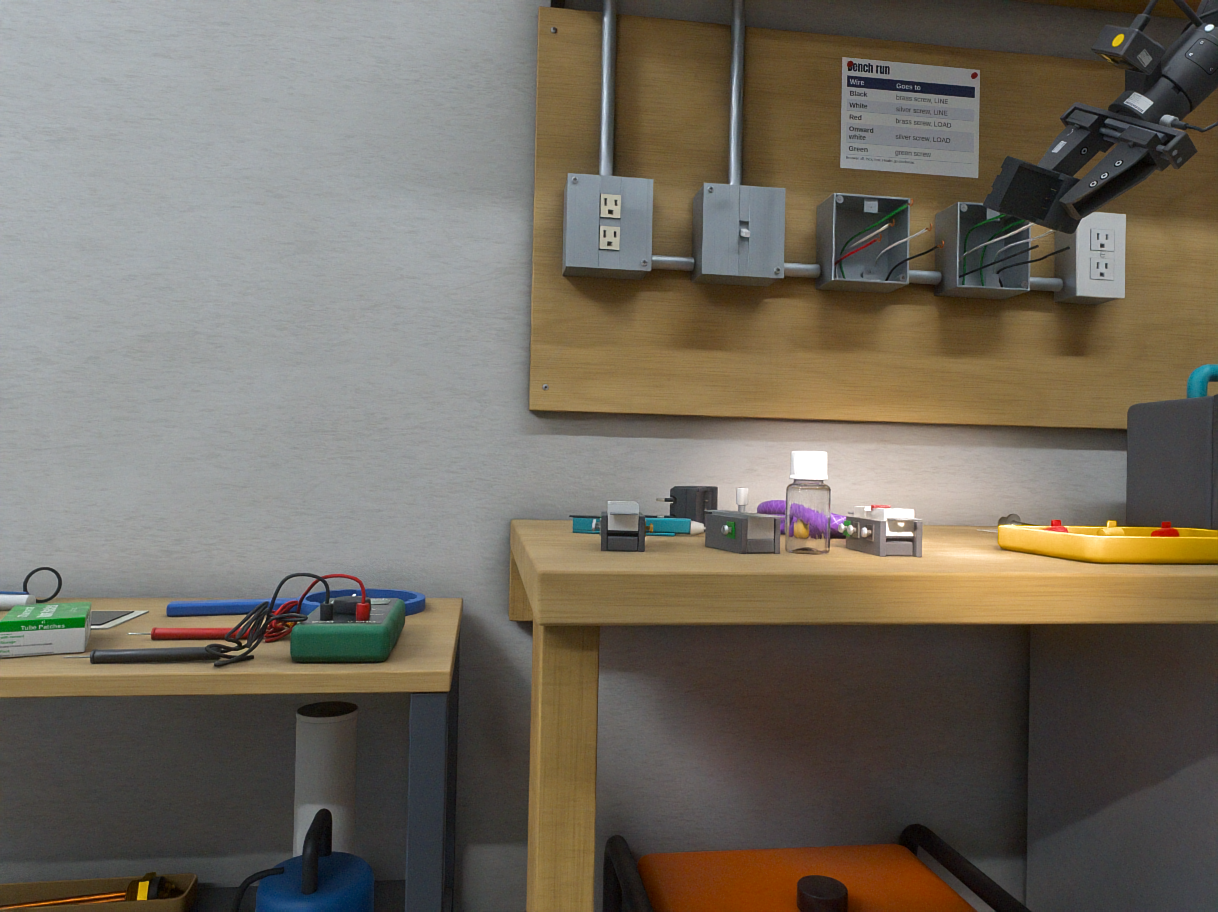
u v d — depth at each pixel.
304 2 1.059
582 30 1.087
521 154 1.094
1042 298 1.172
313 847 0.745
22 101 1.013
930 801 1.163
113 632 0.801
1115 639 0.983
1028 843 1.129
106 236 1.024
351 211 1.064
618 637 1.105
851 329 1.133
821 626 1.144
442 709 0.681
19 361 1.009
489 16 1.091
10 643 0.687
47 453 1.012
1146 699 0.935
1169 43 1.226
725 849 1.122
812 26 1.151
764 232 1.057
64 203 1.018
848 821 1.146
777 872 0.994
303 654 0.688
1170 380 1.198
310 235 1.057
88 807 1.014
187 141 1.038
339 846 0.905
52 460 1.013
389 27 1.073
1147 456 1.083
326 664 0.691
